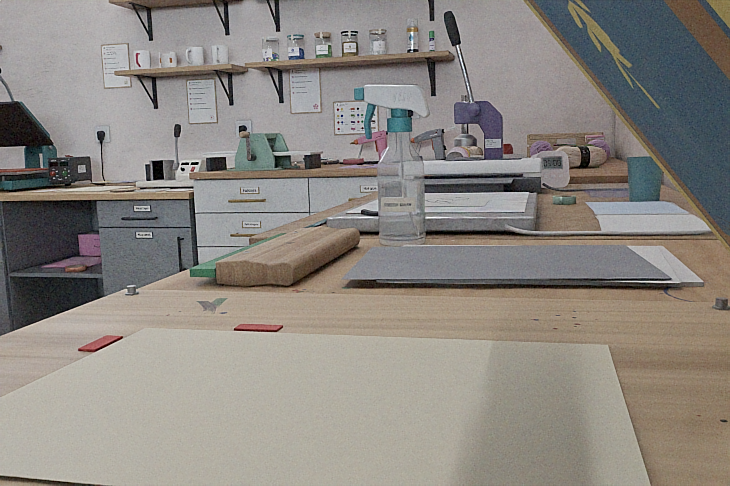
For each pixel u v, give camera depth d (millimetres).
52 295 3577
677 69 214
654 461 270
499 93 3297
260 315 515
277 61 3322
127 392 361
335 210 1425
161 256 3064
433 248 861
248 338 455
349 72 3451
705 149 268
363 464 271
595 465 264
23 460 285
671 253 817
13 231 3312
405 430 302
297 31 3483
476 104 2106
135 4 3515
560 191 1697
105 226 3108
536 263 736
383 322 485
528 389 347
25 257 3389
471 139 2153
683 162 345
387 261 778
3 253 3266
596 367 377
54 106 3865
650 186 1370
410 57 3174
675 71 218
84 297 3826
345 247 874
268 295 581
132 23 3685
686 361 384
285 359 408
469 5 3272
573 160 2277
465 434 296
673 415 313
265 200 2907
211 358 415
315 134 3537
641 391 342
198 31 3605
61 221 3641
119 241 3102
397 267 739
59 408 341
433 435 296
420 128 3408
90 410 337
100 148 3836
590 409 319
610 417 309
